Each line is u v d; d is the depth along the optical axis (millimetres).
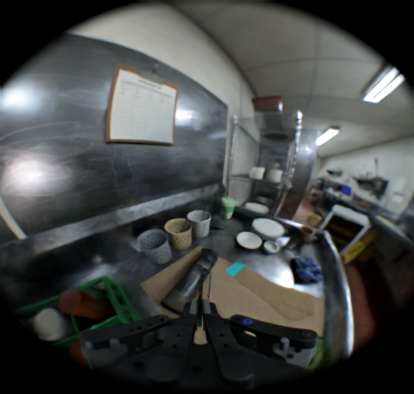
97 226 212
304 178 1024
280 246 394
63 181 133
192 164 471
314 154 851
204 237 481
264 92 688
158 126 267
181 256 355
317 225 1594
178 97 271
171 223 417
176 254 363
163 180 381
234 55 259
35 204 79
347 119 515
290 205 1236
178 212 458
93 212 211
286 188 519
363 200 868
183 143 389
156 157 326
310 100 556
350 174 1433
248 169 1160
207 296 197
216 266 314
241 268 299
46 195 102
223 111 494
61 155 112
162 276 254
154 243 392
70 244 140
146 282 220
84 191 182
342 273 129
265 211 1027
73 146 128
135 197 312
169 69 174
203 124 426
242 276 264
